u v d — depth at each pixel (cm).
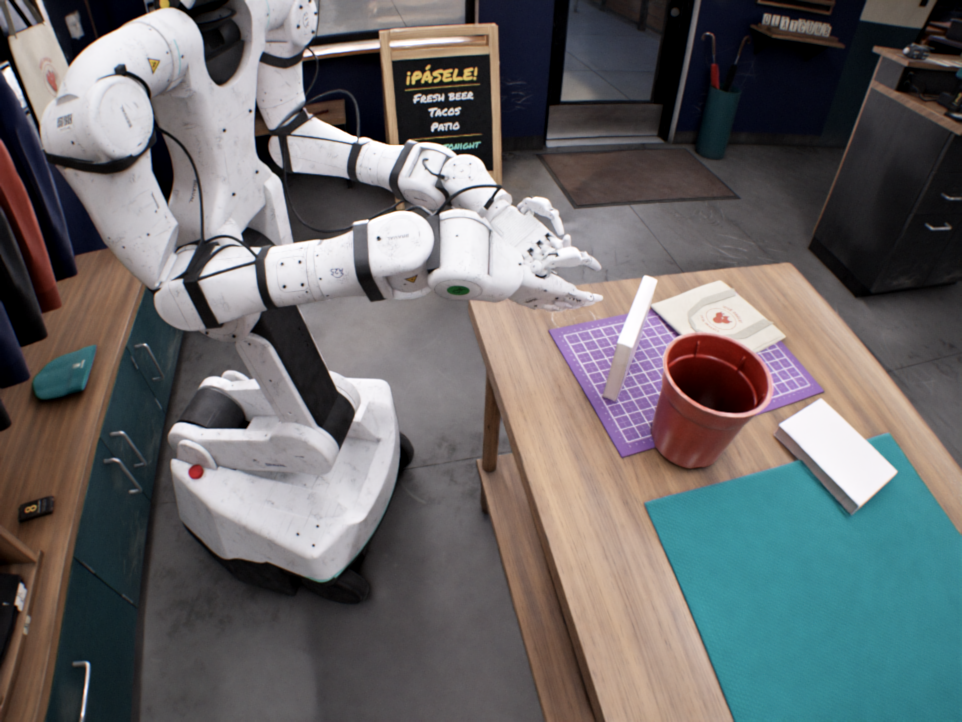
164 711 118.1
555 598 120.7
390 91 251.7
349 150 96.3
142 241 59.5
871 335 220.1
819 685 56.4
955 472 77.9
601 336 101.4
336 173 100.2
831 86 334.9
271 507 122.7
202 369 205.1
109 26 224.5
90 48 46.9
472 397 195.8
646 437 85.2
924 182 185.2
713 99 313.5
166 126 68.0
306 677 128.4
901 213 200.9
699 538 72.4
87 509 117.2
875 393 91.3
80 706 92.1
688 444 76.4
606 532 74.2
